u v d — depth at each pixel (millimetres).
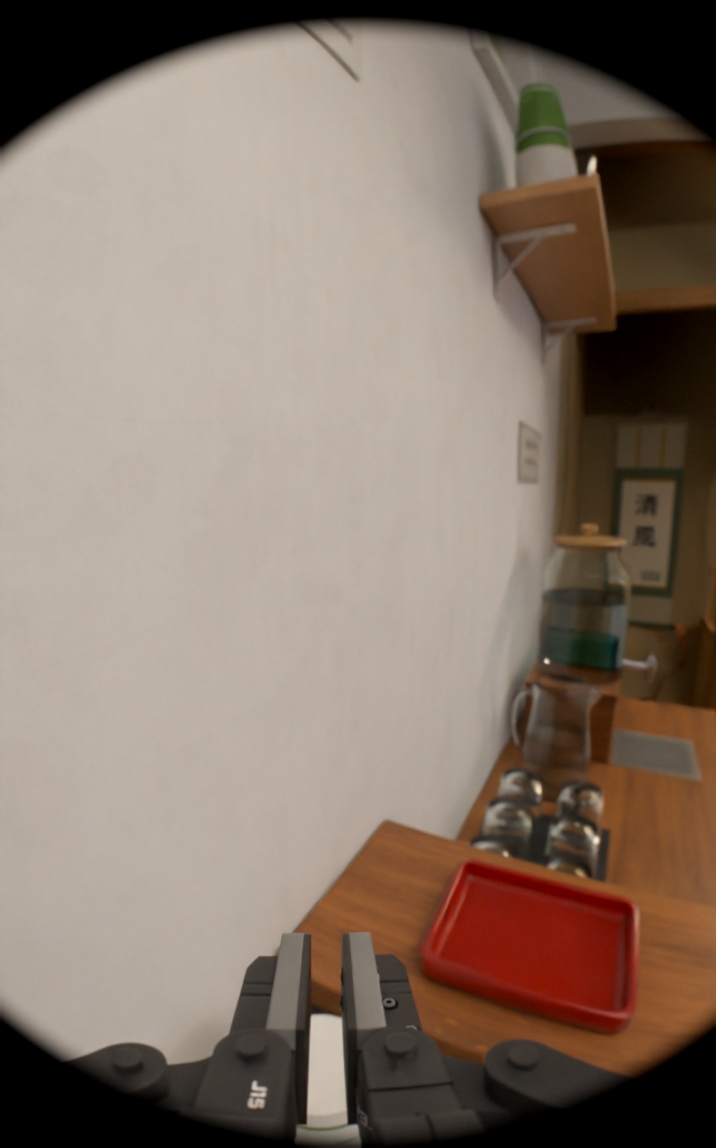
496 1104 58
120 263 189
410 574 491
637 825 744
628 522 1845
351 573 384
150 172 193
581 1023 257
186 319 223
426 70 431
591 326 1049
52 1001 179
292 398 300
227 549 262
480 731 820
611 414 1824
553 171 573
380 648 443
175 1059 245
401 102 390
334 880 403
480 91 591
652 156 1254
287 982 87
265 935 320
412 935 342
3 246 147
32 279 159
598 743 931
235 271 247
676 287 1304
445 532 575
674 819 750
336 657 375
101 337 187
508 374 791
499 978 297
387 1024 80
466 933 336
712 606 1701
